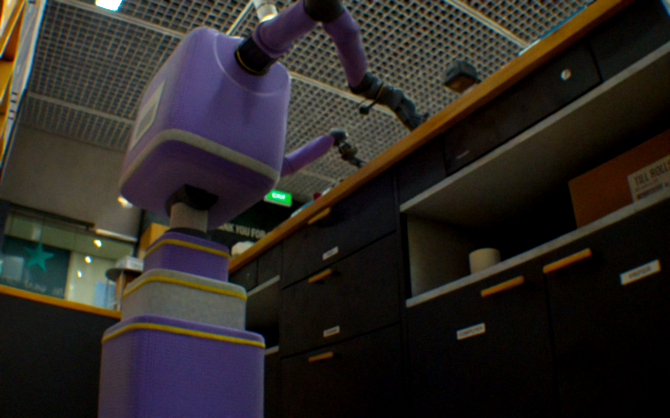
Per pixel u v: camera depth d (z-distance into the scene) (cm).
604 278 82.2
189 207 142.1
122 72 506.7
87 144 614.0
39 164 569.9
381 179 145.6
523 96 107.8
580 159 112.3
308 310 161.5
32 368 247.9
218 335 119.7
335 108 573.5
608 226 84.6
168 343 111.7
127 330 113.9
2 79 203.3
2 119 243.0
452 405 104.2
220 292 128.6
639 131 101.4
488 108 116.4
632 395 71.2
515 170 117.0
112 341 121.4
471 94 119.3
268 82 154.7
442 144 128.0
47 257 522.4
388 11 444.3
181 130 129.8
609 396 74.8
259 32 141.1
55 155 585.3
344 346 141.6
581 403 79.0
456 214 137.5
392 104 145.3
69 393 254.1
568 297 87.8
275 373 169.5
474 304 107.0
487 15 446.5
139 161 139.4
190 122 131.7
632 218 80.0
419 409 111.9
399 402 117.9
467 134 120.6
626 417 70.7
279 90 155.8
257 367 123.5
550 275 92.5
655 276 73.6
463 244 144.4
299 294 168.3
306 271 168.0
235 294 131.1
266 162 142.4
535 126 103.7
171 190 144.5
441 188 124.6
